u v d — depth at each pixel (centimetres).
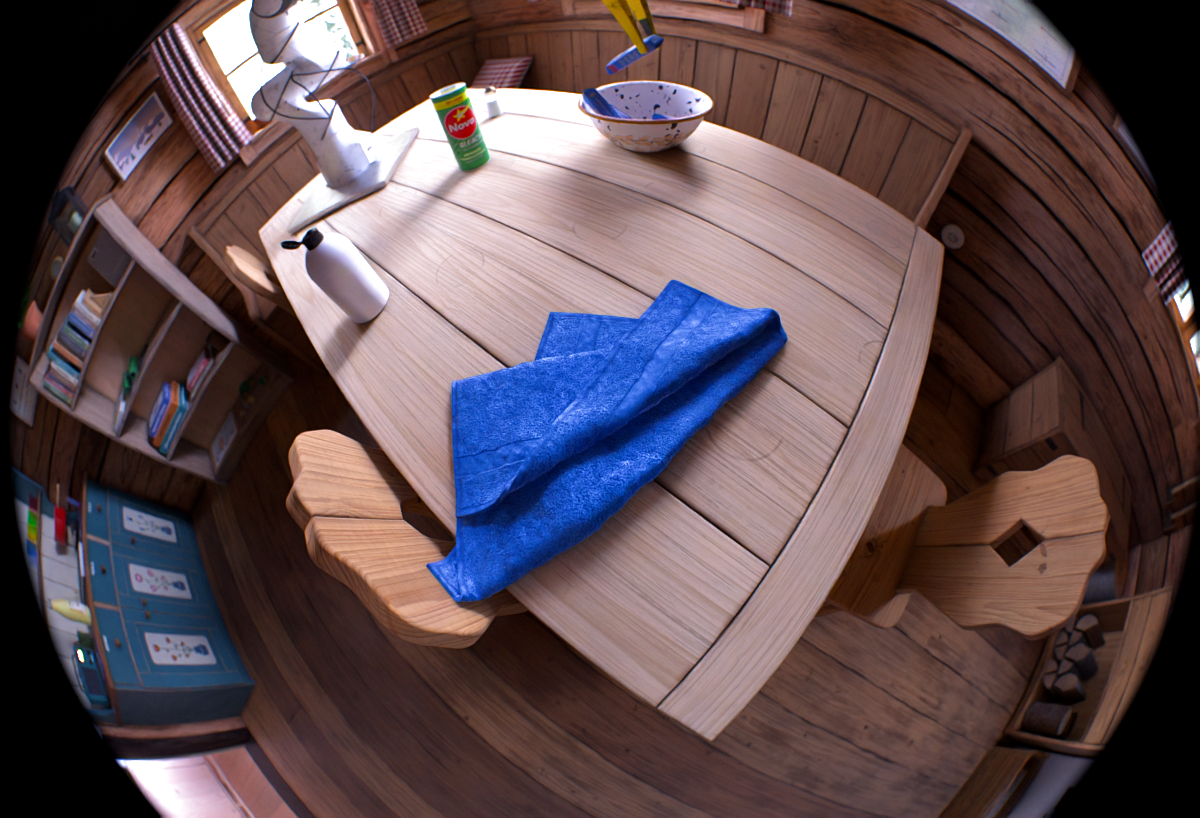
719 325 37.3
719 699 25.3
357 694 86.8
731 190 48.2
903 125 55.5
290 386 139.1
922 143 55.2
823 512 30.6
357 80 86.8
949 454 99.9
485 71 115.4
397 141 68.8
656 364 35.2
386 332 43.5
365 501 30.4
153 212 43.2
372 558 24.5
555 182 52.1
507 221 49.1
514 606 36.0
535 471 31.2
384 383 40.4
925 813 39.3
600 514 30.6
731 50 70.1
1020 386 78.4
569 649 93.0
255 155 73.7
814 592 28.0
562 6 79.6
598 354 37.4
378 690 87.9
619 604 29.6
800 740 72.8
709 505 32.1
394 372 40.8
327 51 32.8
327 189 64.9
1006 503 34.3
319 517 22.9
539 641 94.1
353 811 61.9
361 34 70.8
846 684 78.0
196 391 90.8
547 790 73.5
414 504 40.0
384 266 49.1
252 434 129.7
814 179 49.3
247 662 87.9
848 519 30.0
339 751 75.5
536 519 31.1
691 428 32.9
